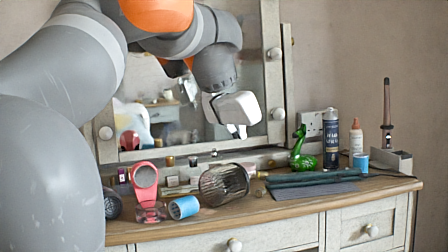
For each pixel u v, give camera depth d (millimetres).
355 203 1191
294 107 1624
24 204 354
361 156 1386
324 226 1199
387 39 1687
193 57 1097
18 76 488
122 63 601
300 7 1575
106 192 1119
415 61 1737
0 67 487
